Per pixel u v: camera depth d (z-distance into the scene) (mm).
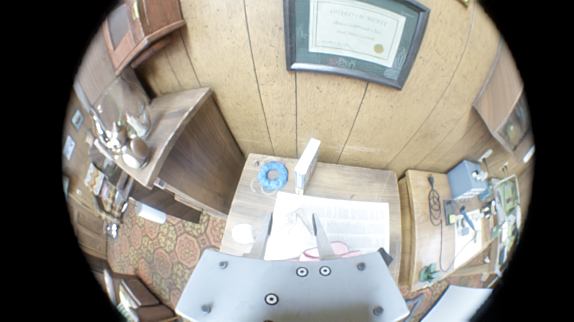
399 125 364
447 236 326
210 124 385
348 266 74
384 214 434
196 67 289
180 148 277
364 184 502
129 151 140
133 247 695
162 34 125
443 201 416
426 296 523
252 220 435
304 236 400
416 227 382
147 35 92
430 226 372
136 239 777
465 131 275
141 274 529
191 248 910
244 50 257
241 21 195
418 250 330
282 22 199
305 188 483
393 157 500
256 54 266
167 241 892
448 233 332
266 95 366
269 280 64
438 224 364
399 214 428
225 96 380
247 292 54
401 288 681
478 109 164
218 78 325
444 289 468
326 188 498
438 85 215
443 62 162
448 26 84
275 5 167
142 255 692
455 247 280
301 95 352
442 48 137
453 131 302
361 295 51
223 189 502
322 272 71
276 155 626
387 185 495
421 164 499
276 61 279
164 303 432
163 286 574
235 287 55
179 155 276
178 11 125
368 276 63
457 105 225
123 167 184
